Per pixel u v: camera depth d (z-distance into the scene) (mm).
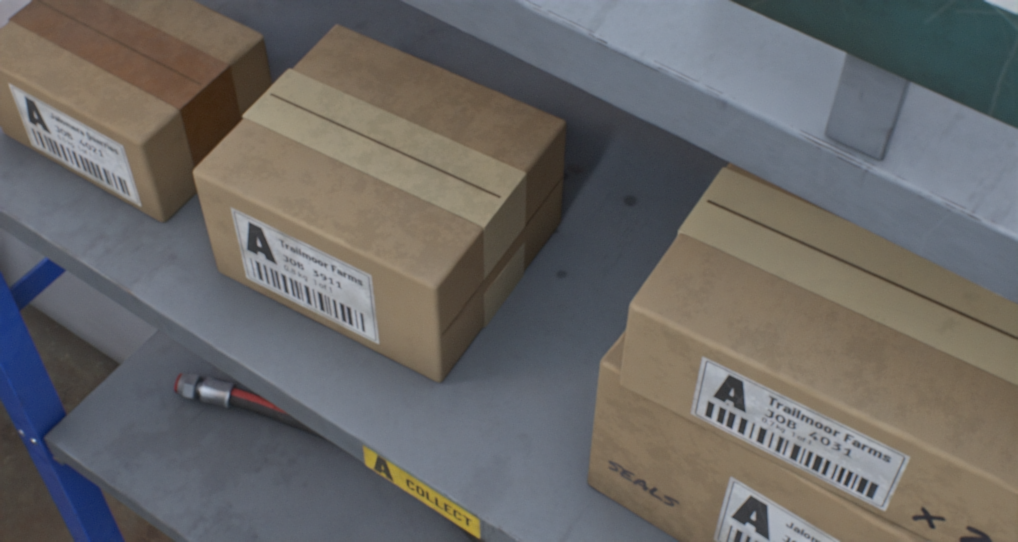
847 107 427
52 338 2527
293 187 823
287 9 1064
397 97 868
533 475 819
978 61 381
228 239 868
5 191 953
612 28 471
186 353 1353
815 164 446
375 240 799
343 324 867
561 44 481
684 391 674
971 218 422
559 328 884
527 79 1019
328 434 858
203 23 938
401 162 835
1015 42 370
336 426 842
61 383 2469
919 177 431
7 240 2408
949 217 427
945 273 659
